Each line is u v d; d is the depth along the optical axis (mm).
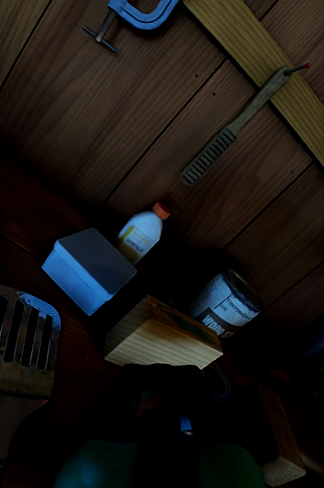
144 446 80
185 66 429
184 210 561
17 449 176
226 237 599
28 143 473
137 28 362
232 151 506
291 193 555
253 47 401
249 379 497
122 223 567
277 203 565
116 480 85
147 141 488
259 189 547
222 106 464
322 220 592
